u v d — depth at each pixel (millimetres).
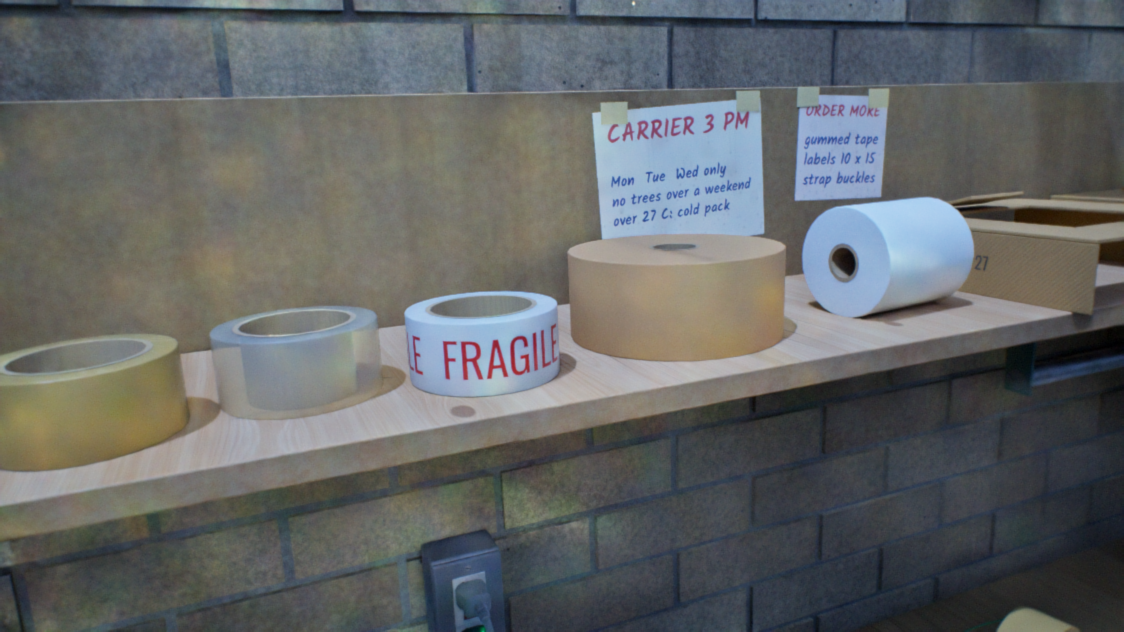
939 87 883
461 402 482
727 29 824
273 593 750
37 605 671
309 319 540
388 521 779
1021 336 620
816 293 683
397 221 677
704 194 790
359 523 768
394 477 780
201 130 605
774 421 948
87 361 476
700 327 542
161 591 709
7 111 556
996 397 1095
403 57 704
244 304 641
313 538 753
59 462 403
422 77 714
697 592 952
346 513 761
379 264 677
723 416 916
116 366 417
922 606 1048
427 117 670
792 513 985
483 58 729
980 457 1103
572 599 881
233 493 407
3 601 659
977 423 1096
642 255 578
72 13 607
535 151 713
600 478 868
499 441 460
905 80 928
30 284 581
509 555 840
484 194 702
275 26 659
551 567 864
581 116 724
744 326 551
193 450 423
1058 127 969
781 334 590
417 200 680
